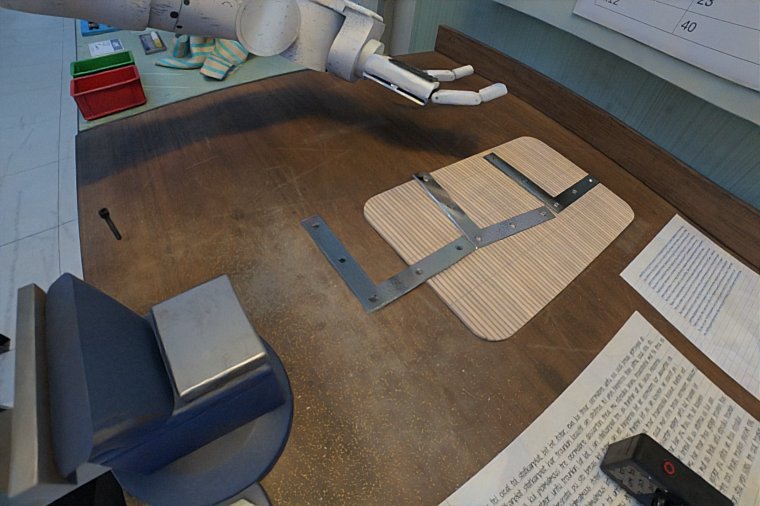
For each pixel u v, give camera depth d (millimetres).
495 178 436
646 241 401
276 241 342
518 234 376
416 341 289
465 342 293
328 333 286
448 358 282
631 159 490
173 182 384
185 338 173
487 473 224
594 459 233
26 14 3285
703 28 338
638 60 409
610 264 368
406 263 341
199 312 184
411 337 291
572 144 532
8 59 2472
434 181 414
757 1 300
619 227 405
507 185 430
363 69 408
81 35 891
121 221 338
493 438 242
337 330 289
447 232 367
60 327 139
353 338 286
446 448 235
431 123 516
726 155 392
